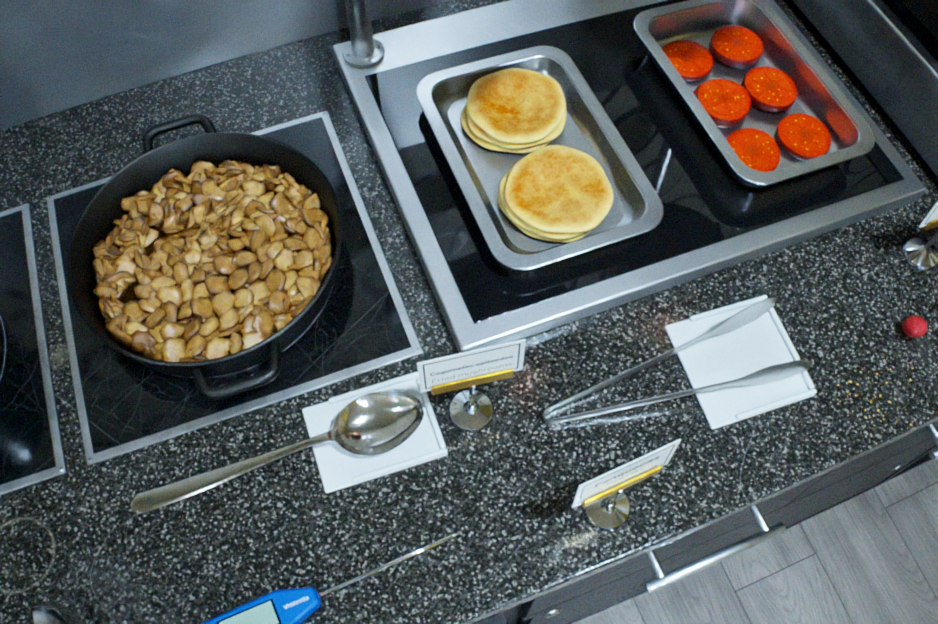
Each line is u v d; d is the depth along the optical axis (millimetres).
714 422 721
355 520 679
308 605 628
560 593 893
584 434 718
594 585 956
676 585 1523
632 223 767
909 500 1604
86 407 717
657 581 814
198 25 873
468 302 752
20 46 803
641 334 767
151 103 900
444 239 785
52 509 675
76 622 580
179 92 908
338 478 692
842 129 836
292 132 873
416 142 842
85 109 896
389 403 715
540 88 843
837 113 836
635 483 631
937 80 803
